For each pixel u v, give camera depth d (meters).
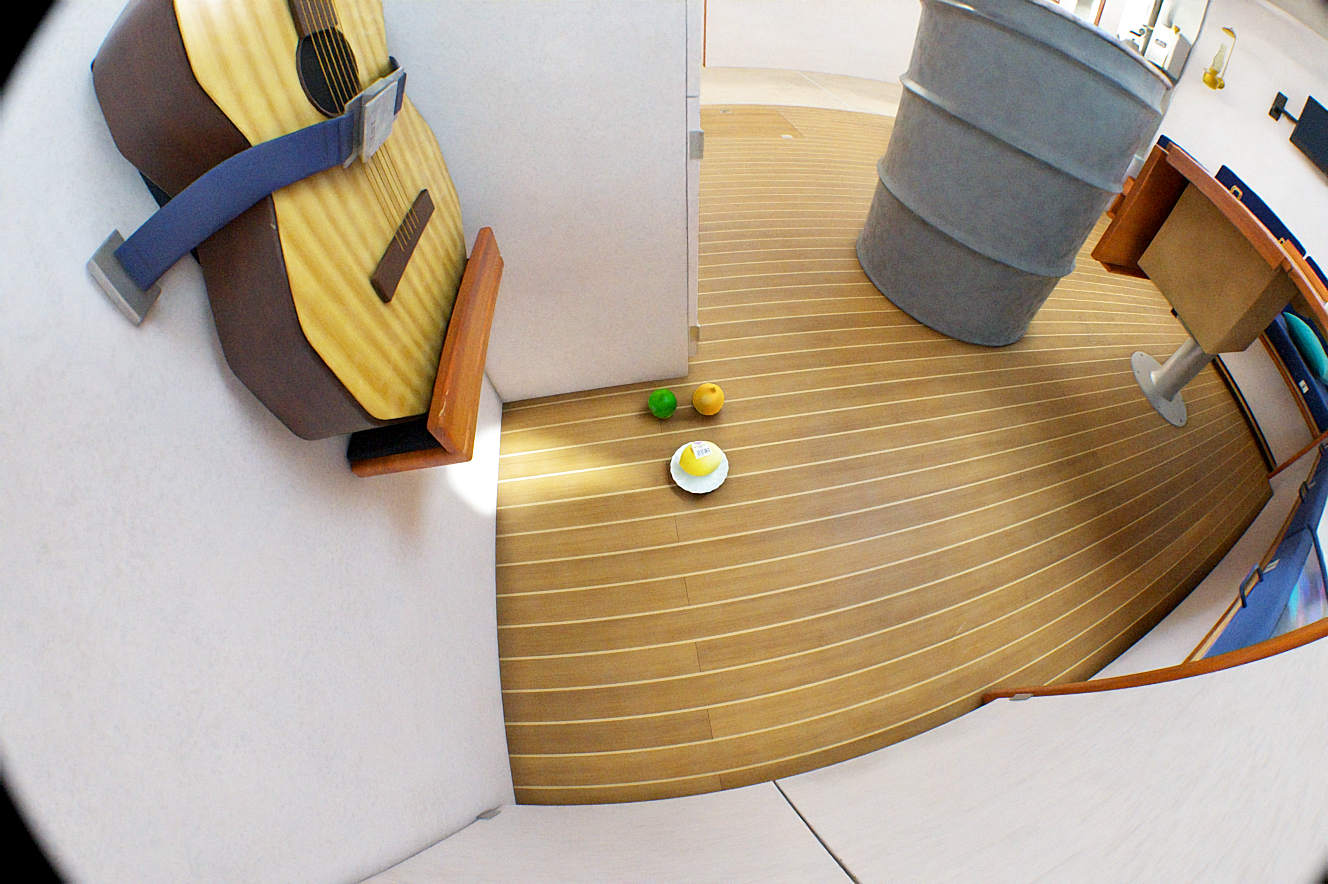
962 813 0.234
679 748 0.578
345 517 0.347
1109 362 1.027
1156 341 1.118
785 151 1.601
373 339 0.282
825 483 0.819
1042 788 0.207
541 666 0.641
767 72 2.473
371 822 0.223
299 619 0.249
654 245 0.642
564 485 0.814
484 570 0.677
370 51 0.211
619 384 0.934
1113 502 0.775
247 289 0.174
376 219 0.278
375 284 0.279
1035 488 0.804
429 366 0.379
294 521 0.272
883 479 0.822
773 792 0.448
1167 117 1.062
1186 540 0.698
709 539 0.763
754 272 1.138
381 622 0.367
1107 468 0.826
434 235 0.393
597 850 0.314
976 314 0.945
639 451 0.853
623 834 0.360
